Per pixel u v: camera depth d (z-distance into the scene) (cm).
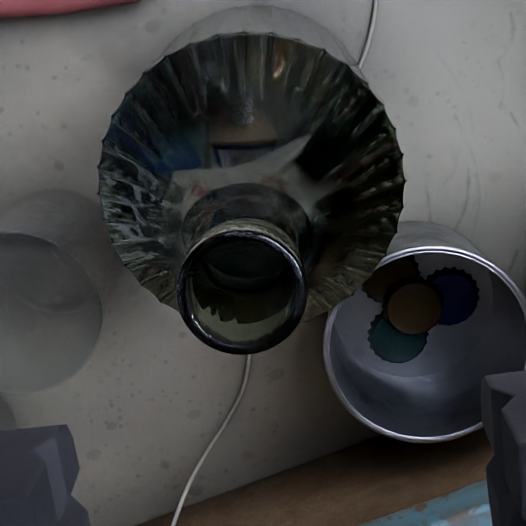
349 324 61.8
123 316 62.2
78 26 57.7
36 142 59.4
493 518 10.5
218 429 64.2
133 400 63.7
